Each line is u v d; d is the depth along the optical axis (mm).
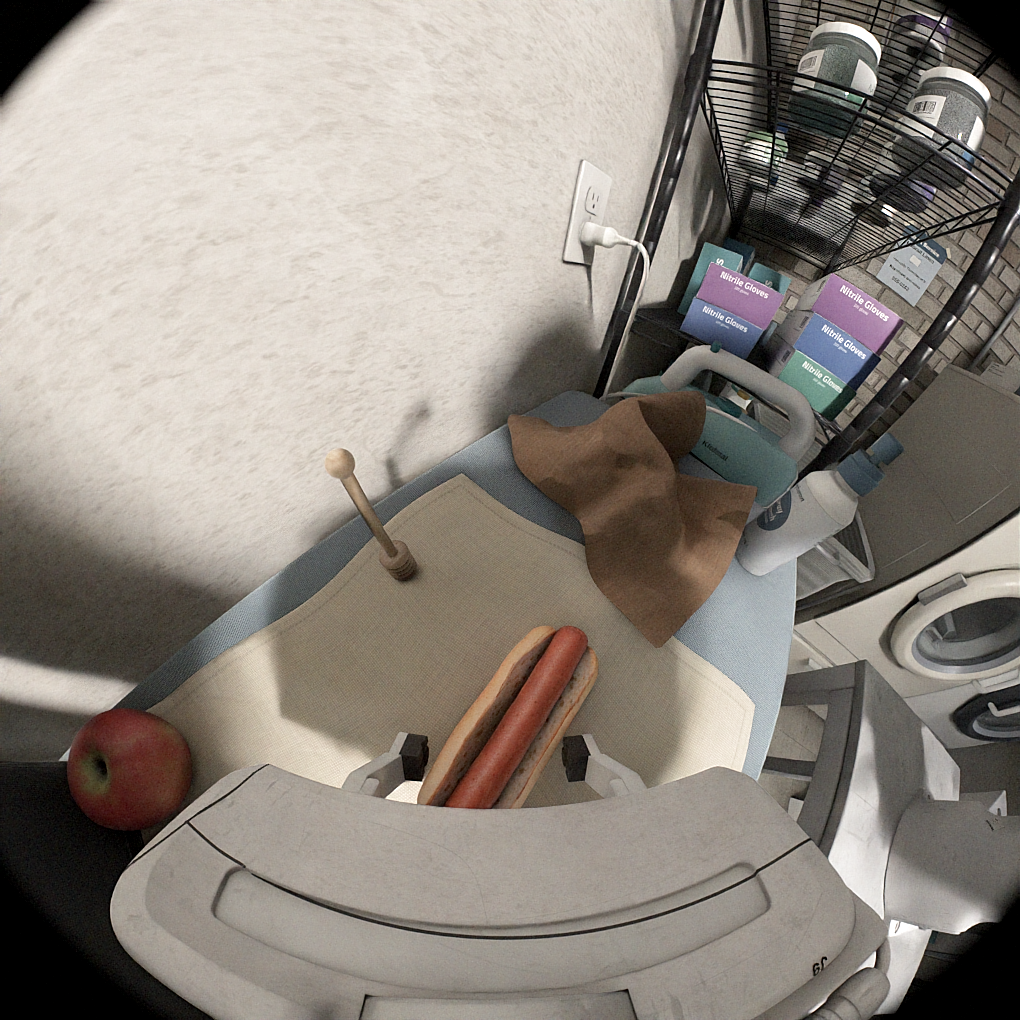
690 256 522
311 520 206
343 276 117
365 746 96
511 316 249
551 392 425
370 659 128
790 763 280
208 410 97
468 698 124
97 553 55
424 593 161
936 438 295
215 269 63
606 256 288
